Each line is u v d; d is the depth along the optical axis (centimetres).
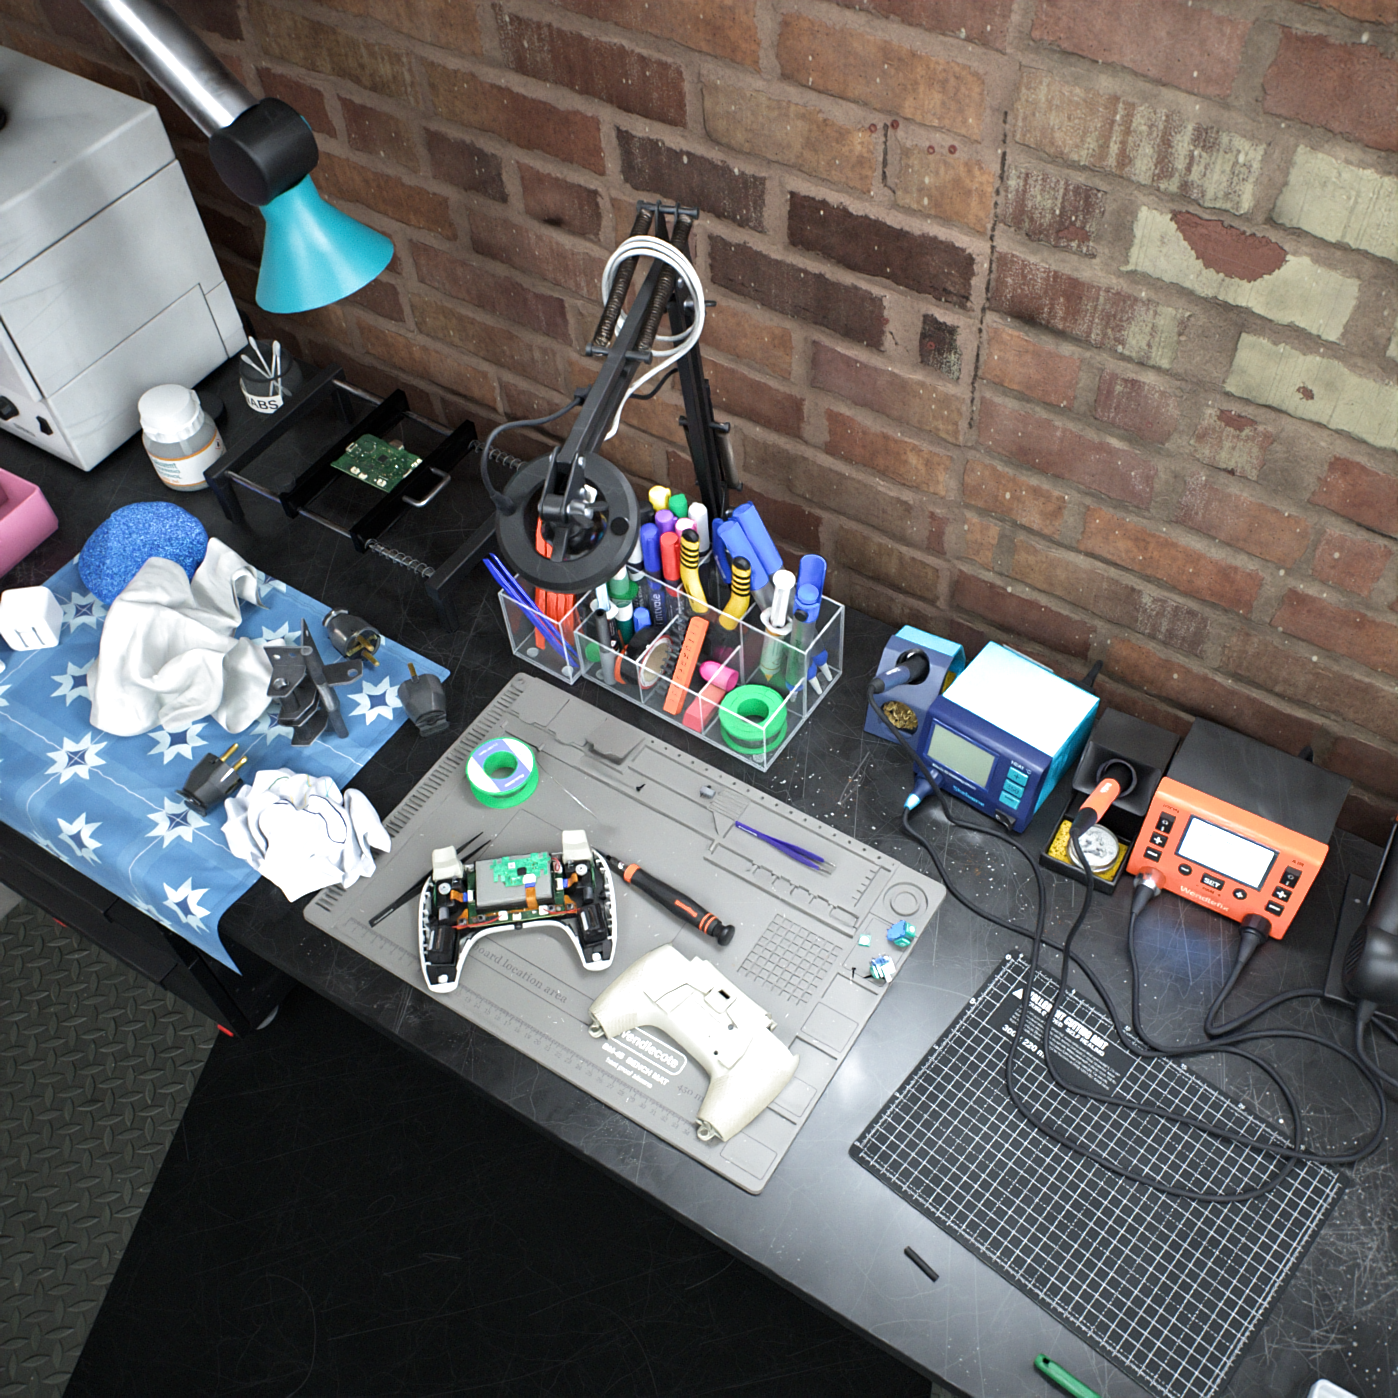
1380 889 110.5
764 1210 105.7
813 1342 171.0
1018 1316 101.1
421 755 129.7
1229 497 121.0
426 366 171.9
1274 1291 101.5
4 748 130.6
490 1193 181.8
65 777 128.8
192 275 150.9
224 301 156.1
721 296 136.8
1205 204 103.2
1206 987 115.3
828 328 132.0
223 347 158.8
